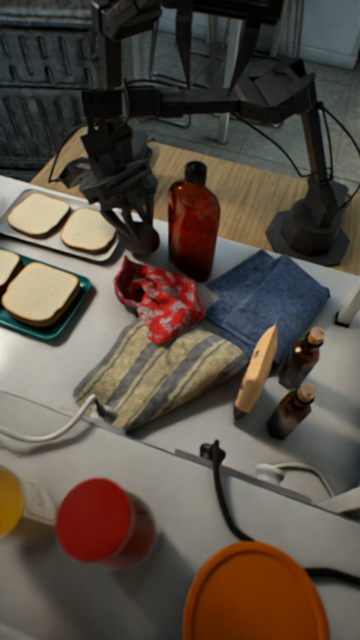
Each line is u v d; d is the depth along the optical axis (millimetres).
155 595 320
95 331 619
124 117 564
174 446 524
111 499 204
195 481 371
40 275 639
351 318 625
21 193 773
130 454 382
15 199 761
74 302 642
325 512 361
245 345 604
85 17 1285
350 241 980
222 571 256
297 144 2470
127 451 383
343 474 515
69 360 588
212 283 679
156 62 2996
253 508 360
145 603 317
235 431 540
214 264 710
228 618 243
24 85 1477
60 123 1603
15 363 581
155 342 567
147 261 706
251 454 523
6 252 663
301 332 614
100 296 657
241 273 691
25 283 627
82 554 190
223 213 1015
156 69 2934
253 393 448
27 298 611
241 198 1052
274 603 248
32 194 769
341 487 506
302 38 3037
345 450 533
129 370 559
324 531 352
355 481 511
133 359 563
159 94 573
